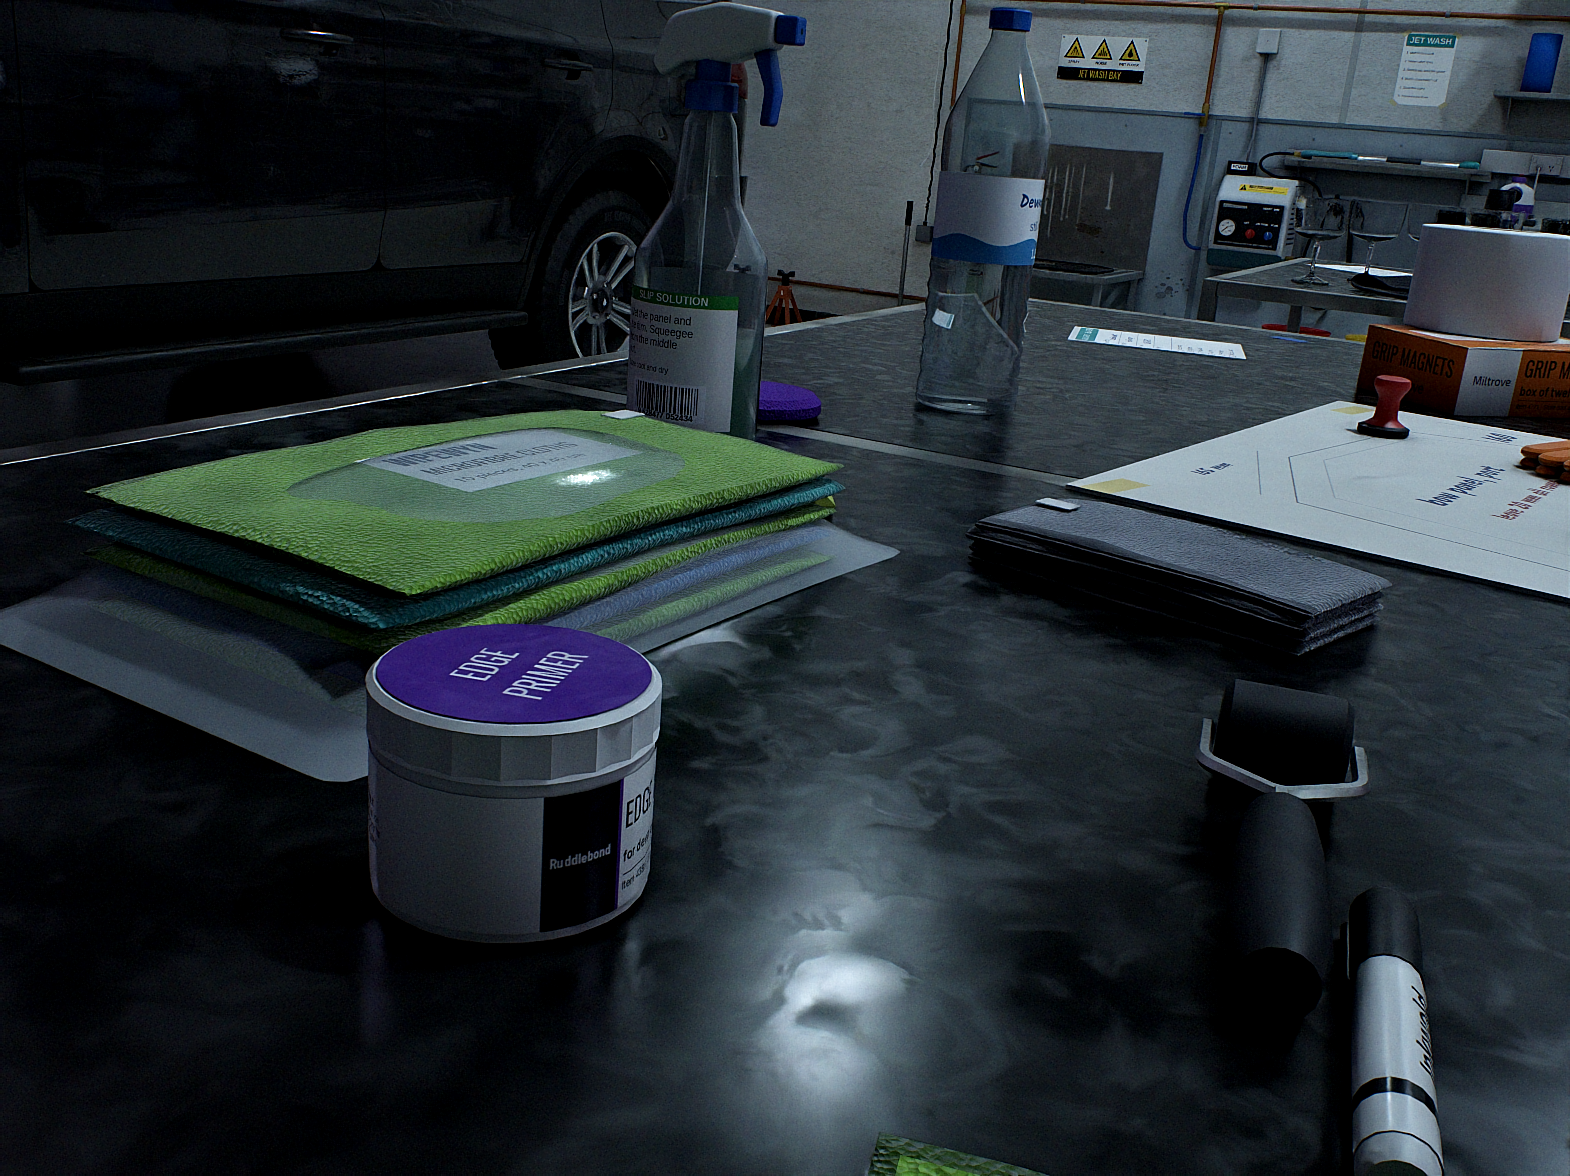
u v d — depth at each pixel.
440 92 4.168
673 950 0.398
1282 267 3.403
